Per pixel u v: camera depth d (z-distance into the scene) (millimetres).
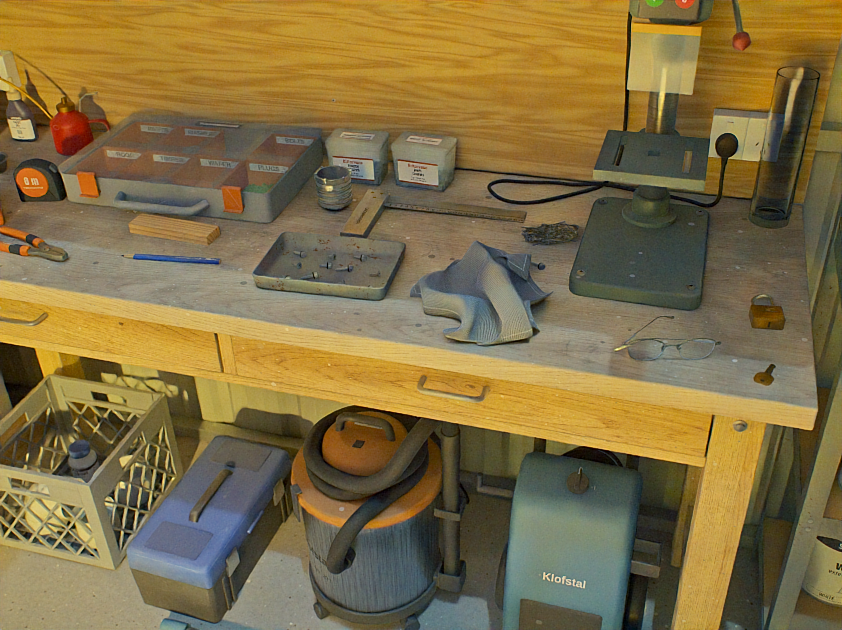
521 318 1300
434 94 1754
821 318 1775
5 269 1539
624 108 1648
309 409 2391
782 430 1940
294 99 1849
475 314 1336
